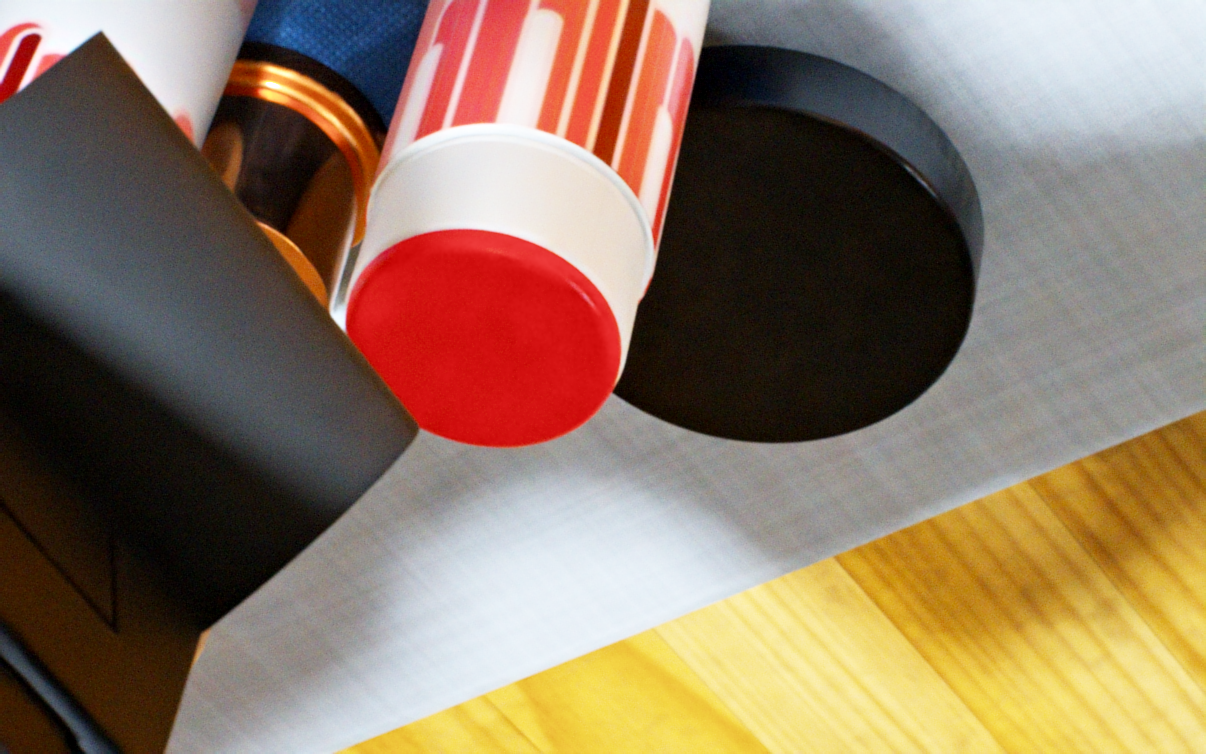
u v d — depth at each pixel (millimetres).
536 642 516
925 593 541
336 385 118
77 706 103
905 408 469
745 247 421
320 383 118
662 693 569
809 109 405
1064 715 556
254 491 115
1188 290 445
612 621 510
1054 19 418
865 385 434
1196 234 438
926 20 421
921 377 431
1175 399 459
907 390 433
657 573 501
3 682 101
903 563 537
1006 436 469
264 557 115
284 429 116
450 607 514
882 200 412
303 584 516
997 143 433
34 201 112
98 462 113
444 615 515
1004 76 425
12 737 99
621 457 485
